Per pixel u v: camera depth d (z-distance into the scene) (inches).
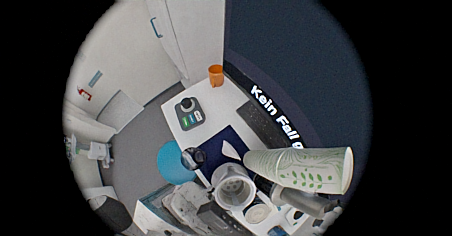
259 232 7.13
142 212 7.73
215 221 2.86
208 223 2.86
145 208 8.33
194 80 23.39
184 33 11.09
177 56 15.27
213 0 7.06
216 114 15.93
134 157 38.17
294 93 4.25
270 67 4.73
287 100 5.03
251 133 14.67
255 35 3.87
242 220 8.84
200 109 15.33
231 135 14.55
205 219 2.95
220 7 8.84
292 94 4.43
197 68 20.47
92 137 23.30
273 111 6.89
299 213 6.97
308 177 2.30
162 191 16.49
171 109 16.35
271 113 7.25
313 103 3.32
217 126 15.14
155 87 45.84
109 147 38.22
